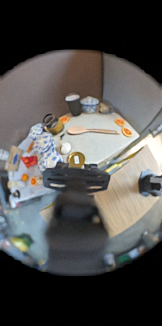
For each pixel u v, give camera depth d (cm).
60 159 22.9
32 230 104.8
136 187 31.8
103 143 29.8
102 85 37.0
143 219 66.2
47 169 13.5
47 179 12.9
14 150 40.8
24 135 55.9
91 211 7.5
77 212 6.5
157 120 17.4
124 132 28.4
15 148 41.3
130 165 36.1
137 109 27.8
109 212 32.0
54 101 42.1
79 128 33.4
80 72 21.4
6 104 19.2
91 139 31.4
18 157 46.2
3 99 14.2
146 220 61.8
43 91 28.9
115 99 39.3
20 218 119.8
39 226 106.7
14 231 107.8
